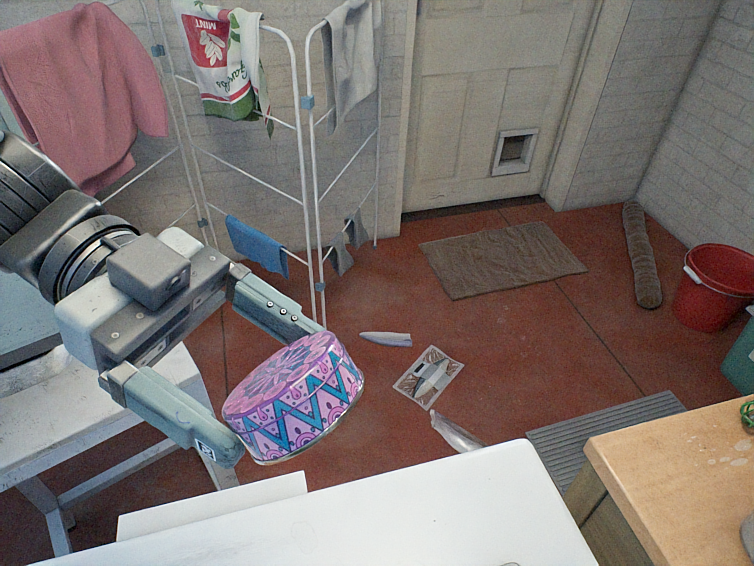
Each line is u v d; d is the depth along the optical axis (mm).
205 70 1411
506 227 2412
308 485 1459
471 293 2062
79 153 1319
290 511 576
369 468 1503
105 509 1394
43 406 690
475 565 538
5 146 313
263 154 1895
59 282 297
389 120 1942
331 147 1952
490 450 640
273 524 565
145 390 270
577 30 2074
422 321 1954
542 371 1789
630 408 1675
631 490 574
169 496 1425
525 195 2617
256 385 290
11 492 1422
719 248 1948
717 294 1800
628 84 2132
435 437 1584
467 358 1824
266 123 1396
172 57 1590
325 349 277
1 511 1383
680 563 518
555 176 2489
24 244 302
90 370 737
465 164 2378
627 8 1901
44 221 312
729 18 1972
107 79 1366
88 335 275
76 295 282
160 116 1478
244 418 260
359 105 1868
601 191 2524
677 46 2072
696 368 1816
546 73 2180
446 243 2308
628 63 2063
